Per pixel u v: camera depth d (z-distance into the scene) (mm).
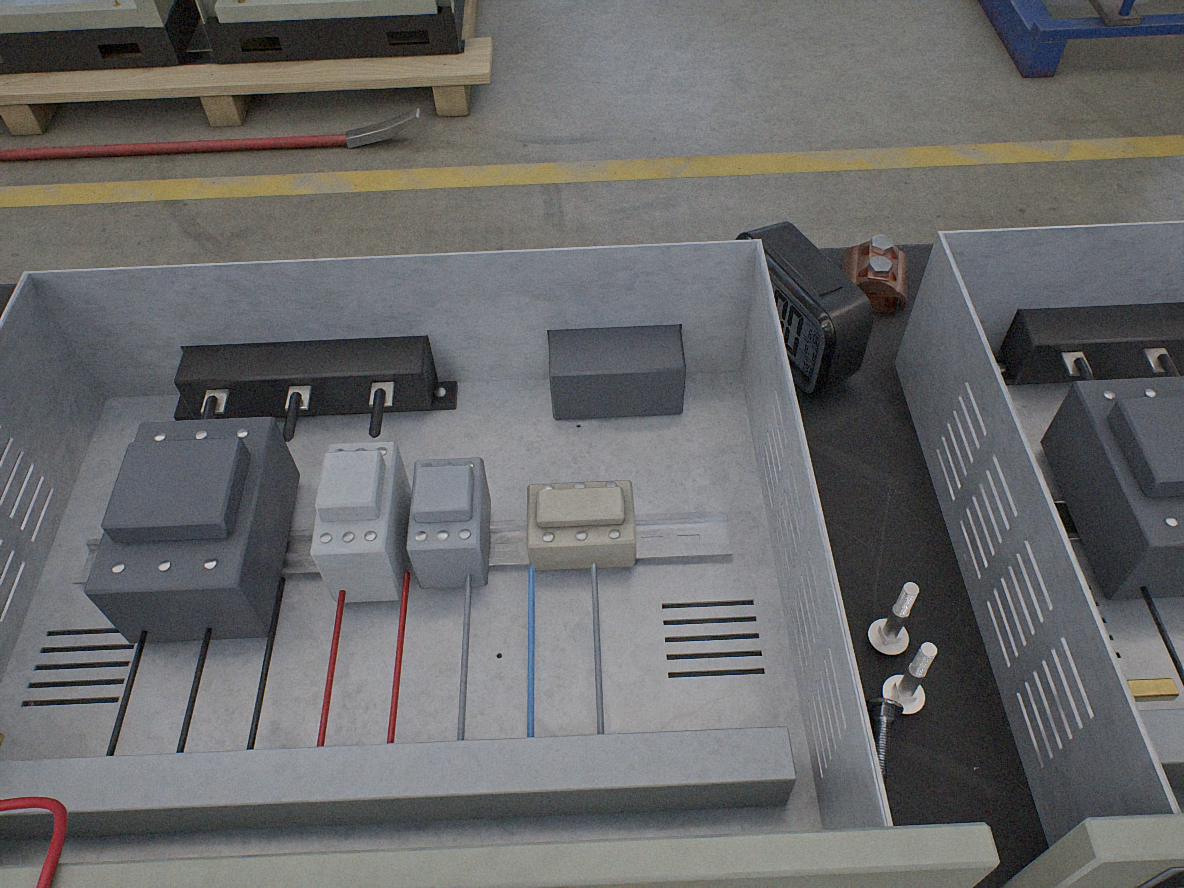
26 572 625
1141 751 426
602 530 605
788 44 2550
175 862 398
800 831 400
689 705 573
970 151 2234
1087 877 410
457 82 2296
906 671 548
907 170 2196
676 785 501
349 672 592
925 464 682
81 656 603
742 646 596
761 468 666
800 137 2287
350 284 657
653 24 2634
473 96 2435
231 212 2167
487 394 732
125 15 2232
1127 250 658
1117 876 410
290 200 2188
